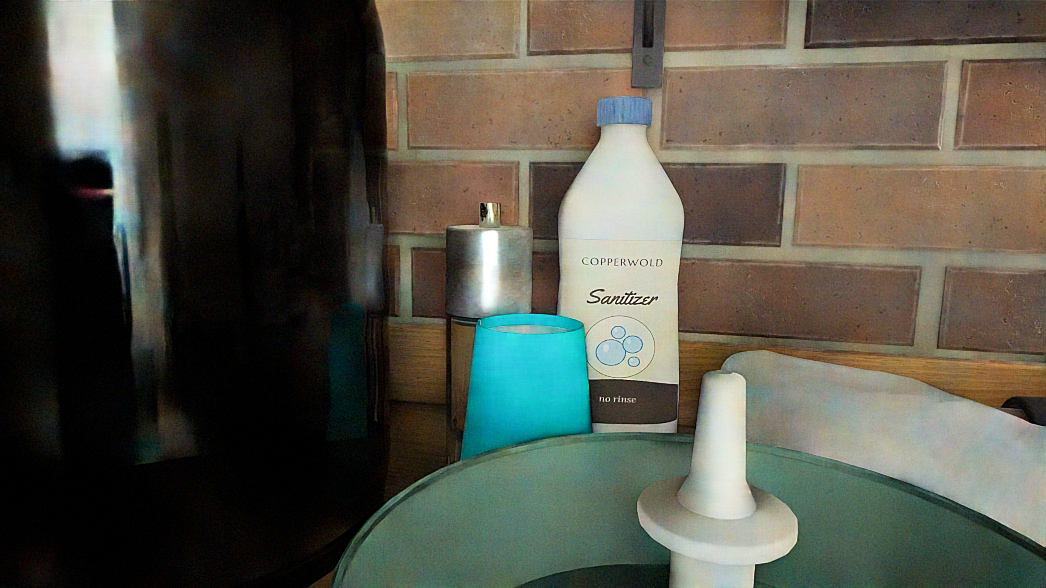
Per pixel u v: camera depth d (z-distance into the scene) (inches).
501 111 21.67
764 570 10.48
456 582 9.44
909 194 19.31
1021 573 7.71
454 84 21.86
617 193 16.70
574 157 21.49
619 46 20.56
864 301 20.01
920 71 18.88
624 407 17.28
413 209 22.76
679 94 20.39
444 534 9.28
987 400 19.02
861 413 12.42
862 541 9.60
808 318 20.45
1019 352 19.29
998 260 19.20
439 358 22.63
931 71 18.82
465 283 15.99
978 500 13.00
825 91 19.48
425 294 23.13
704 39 19.99
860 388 13.51
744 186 20.31
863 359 19.61
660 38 20.00
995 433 12.60
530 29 21.08
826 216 19.89
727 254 20.85
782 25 19.47
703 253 21.01
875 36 18.95
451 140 22.21
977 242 19.09
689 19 20.02
